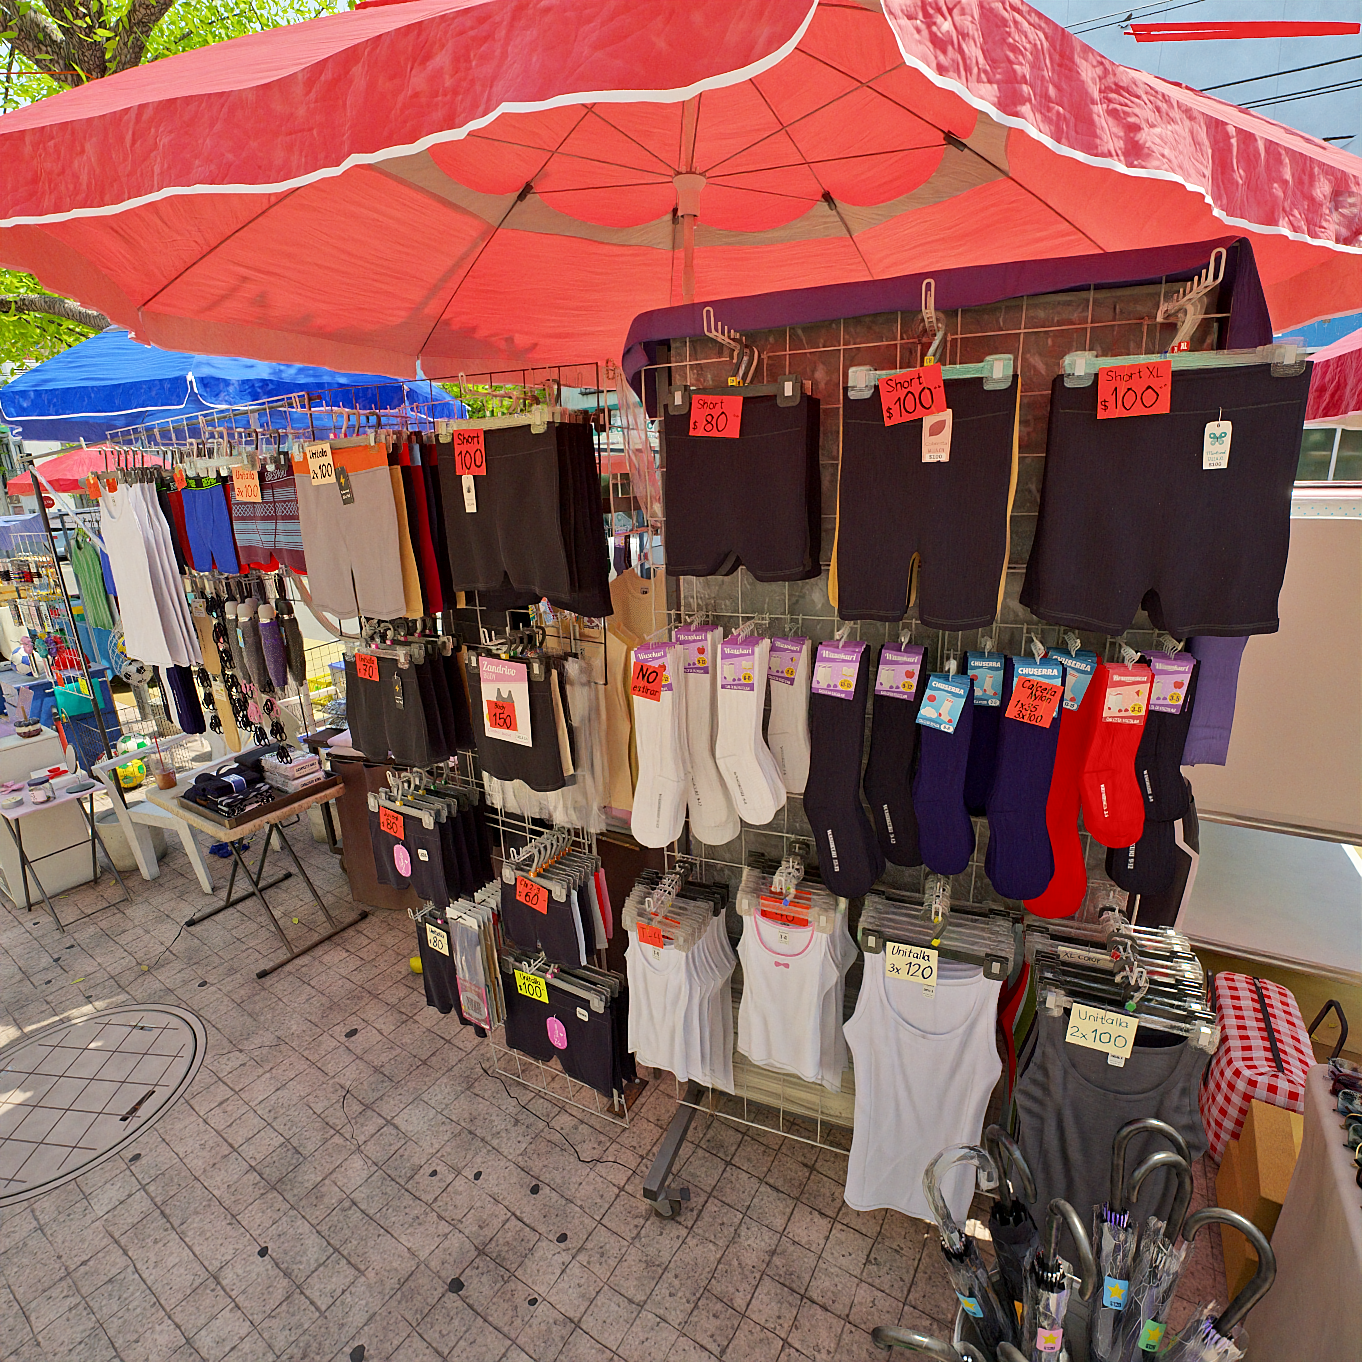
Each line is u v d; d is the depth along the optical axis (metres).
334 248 1.942
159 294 1.755
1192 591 0.992
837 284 1.180
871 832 1.328
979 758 1.249
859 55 1.596
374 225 1.939
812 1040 1.393
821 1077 1.484
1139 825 1.114
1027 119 0.557
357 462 1.471
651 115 1.972
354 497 1.506
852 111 1.820
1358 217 0.820
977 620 1.089
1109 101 0.618
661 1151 1.739
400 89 0.602
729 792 1.473
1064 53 0.576
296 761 2.729
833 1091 1.631
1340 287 1.163
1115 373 0.955
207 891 3.236
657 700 1.369
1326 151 0.919
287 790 2.726
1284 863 2.726
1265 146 0.745
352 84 0.619
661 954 1.478
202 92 0.696
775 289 2.625
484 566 1.441
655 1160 1.715
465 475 1.402
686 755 1.439
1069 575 1.048
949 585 1.086
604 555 1.452
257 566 1.992
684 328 1.285
